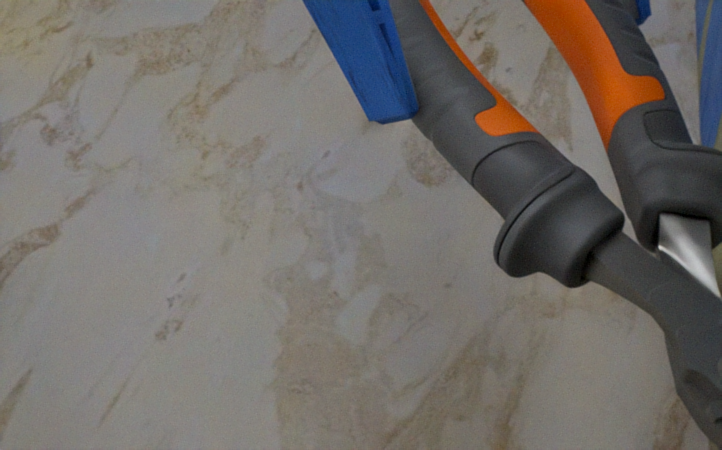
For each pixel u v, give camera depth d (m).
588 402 0.596
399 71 0.389
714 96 0.654
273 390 0.600
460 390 0.600
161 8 0.748
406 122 0.697
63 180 0.673
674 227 0.369
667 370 0.606
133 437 0.585
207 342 0.615
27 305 0.627
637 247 0.365
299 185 0.671
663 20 0.743
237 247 0.648
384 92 0.392
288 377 0.604
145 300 0.629
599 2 0.417
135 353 0.611
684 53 0.728
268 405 0.595
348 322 0.622
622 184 0.385
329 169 0.677
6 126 0.695
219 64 0.722
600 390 0.600
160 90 0.710
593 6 0.415
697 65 0.721
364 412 0.593
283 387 0.601
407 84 0.390
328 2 0.390
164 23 0.741
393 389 0.600
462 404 0.595
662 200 0.368
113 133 0.692
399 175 0.675
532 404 0.595
